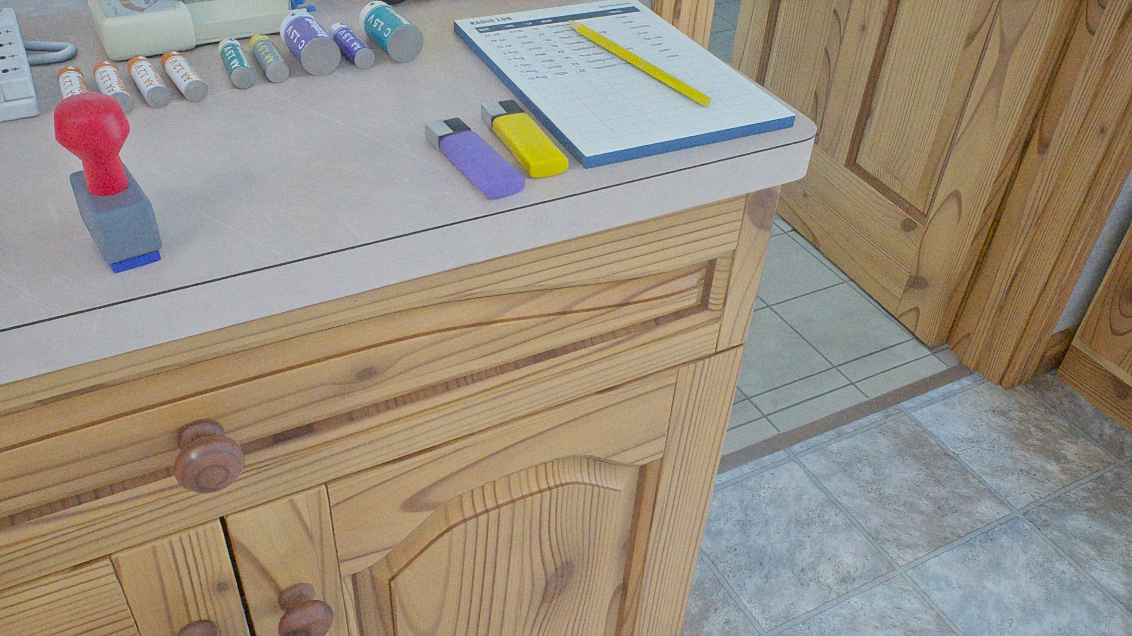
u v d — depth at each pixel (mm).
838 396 1743
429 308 570
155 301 446
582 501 744
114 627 583
